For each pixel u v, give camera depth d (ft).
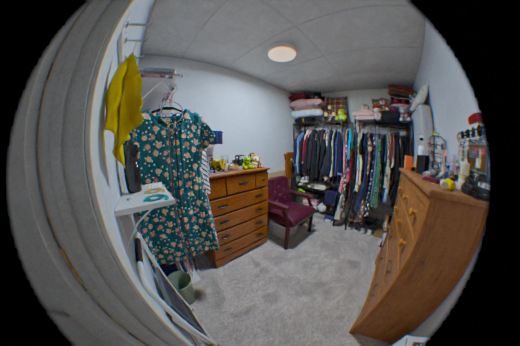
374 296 1.754
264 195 5.596
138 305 0.669
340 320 2.032
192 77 4.342
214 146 5.490
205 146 3.040
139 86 0.919
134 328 0.581
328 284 3.417
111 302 0.488
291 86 7.057
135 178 1.530
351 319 1.924
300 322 2.327
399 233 2.025
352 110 6.420
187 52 3.568
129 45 0.987
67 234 0.367
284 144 8.309
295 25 2.389
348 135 6.020
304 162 7.638
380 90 4.743
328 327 1.950
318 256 4.876
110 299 0.490
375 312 1.245
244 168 5.011
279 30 2.716
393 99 3.828
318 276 3.861
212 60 4.390
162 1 1.069
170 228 2.619
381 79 3.846
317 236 6.271
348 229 6.382
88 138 0.468
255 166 5.185
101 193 0.631
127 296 0.620
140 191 1.651
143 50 2.681
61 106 0.253
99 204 0.563
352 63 3.596
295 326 2.234
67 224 0.360
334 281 3.471
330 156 6.447
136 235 1.722
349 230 6.286
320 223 7.475
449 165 1.035
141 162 2.146
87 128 0.450
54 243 0.257
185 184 2.733
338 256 4.623
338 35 2.339
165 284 1.760
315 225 7.327
